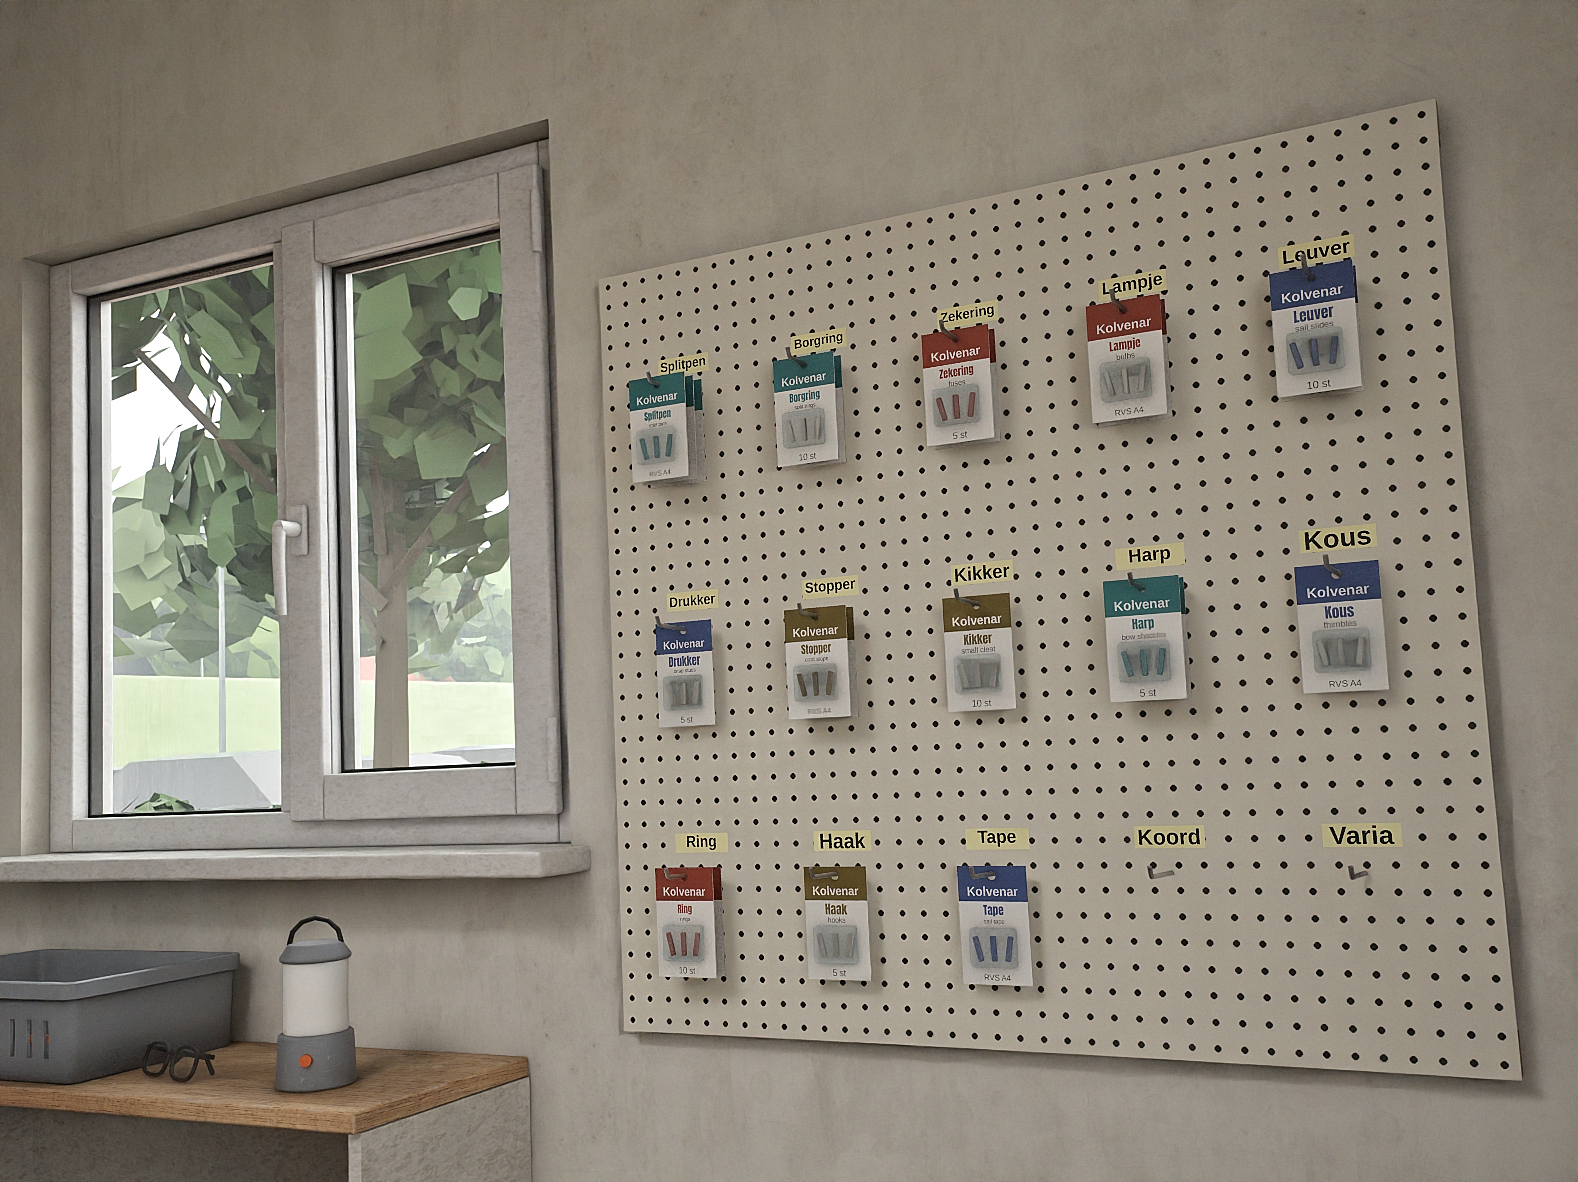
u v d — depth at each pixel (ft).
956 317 5.632
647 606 6.163
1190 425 5.219
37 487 8.117
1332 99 5.158
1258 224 5.160
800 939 5.760
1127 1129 5.246
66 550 8.081
